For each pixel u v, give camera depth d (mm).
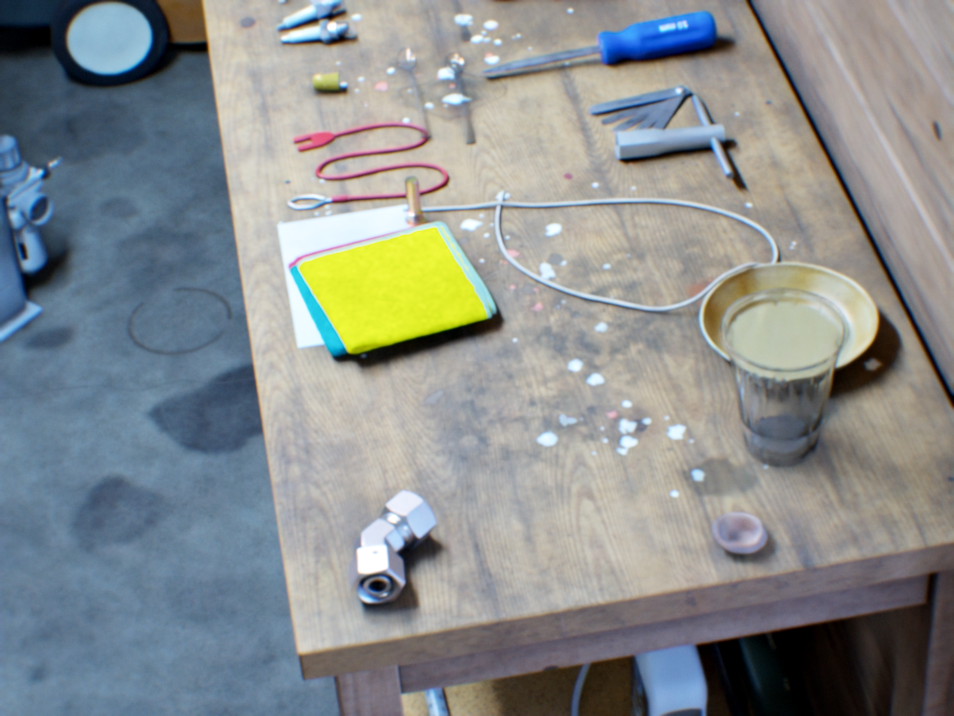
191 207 3574
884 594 1767
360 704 1723
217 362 3277
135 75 3850
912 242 1883
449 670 1734
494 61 2229
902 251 1917
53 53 3958
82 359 3301
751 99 2153
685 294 1932
